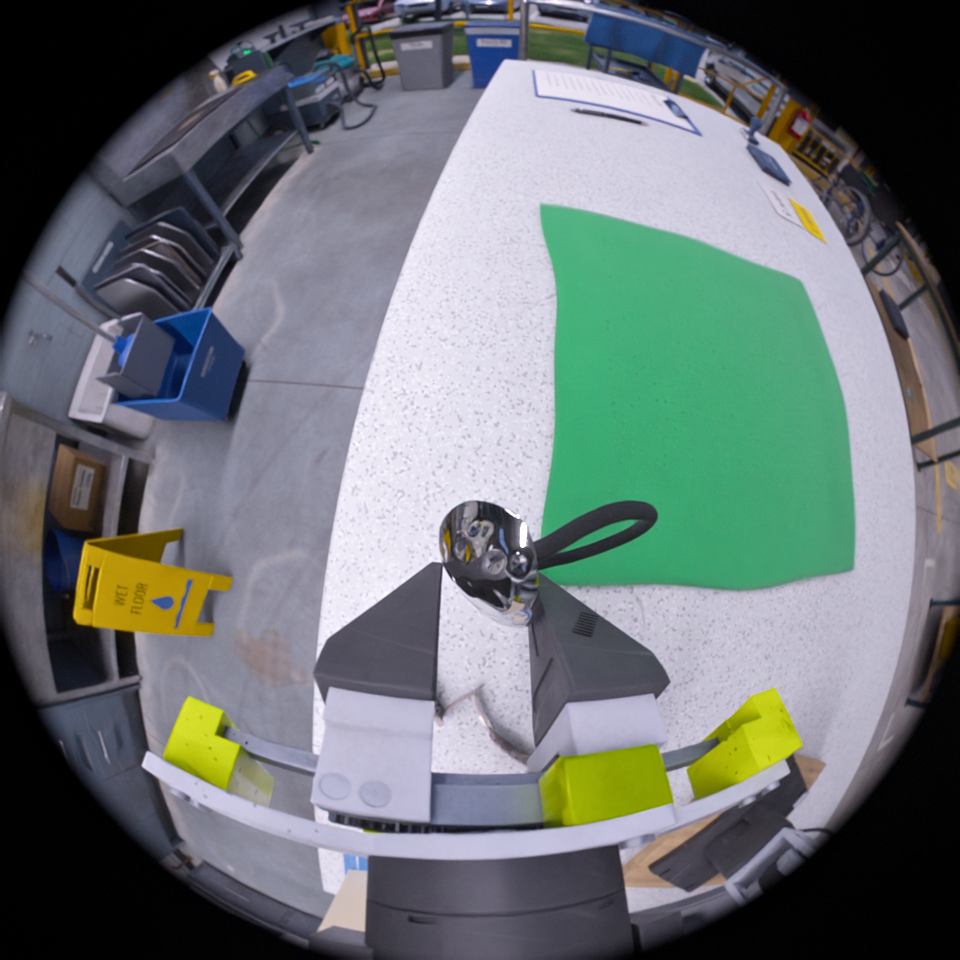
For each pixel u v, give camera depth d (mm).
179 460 1201
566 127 360
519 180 330
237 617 1089
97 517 961
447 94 1698
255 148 1318
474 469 270
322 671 66
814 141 1262
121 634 1057
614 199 324
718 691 233
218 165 1330
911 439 933
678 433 269
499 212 318
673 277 297
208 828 849
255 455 1194
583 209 313
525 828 54
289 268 1351
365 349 1254
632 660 80
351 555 261
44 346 664
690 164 349
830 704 215
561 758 55
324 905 766
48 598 772
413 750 61
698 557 250
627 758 54
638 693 73
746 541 251
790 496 257
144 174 664
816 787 187
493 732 220
